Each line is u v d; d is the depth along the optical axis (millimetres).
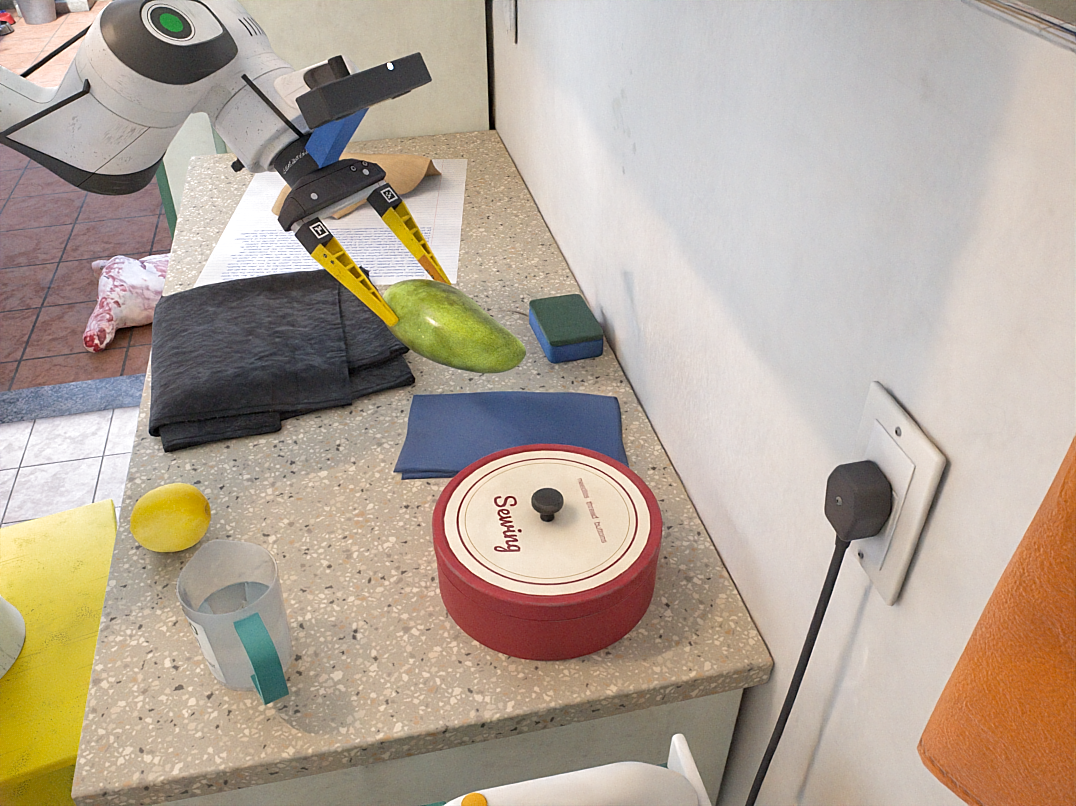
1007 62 380
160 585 774
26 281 2936
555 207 1261
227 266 1218
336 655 719
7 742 796
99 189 760
